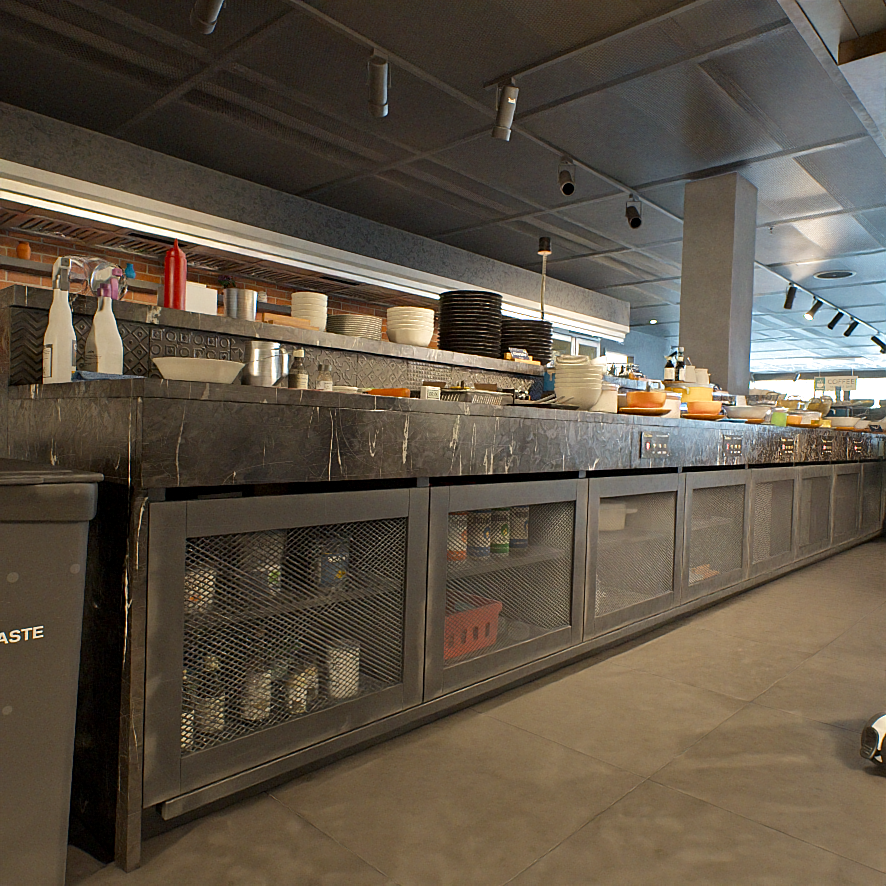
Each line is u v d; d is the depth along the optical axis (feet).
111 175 14.394
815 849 3.974
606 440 6.775
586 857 3.829
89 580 3.922
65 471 3.310
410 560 4.984
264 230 17.067
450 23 9.936
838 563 13.355
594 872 3.700
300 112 12.947
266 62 11.195
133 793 3.572
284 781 4.520
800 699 6.271
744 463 9.516
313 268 18.519
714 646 7.780
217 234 16.370
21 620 3.157
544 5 9.737
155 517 3.605
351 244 19.077
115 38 11.063
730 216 15.224
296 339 6.661
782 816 4.311
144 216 15.105
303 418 4.159
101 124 13.769
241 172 17.622
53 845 3.330
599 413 6.658
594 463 6.629
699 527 9.249
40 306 5.036
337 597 4.540
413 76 12.530
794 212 18.225
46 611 3.231
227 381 5.454
